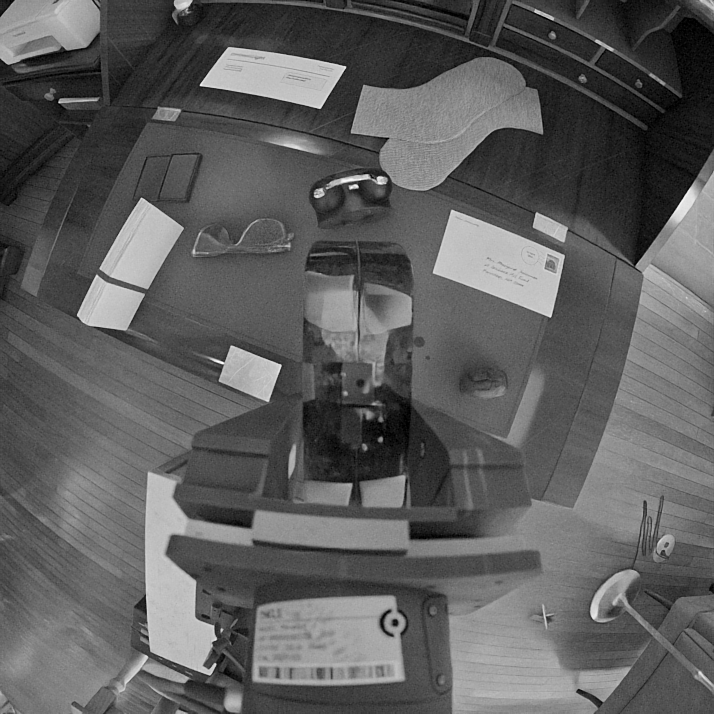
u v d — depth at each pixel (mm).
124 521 1228
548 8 335
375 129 455
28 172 1172
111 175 469
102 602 1227
